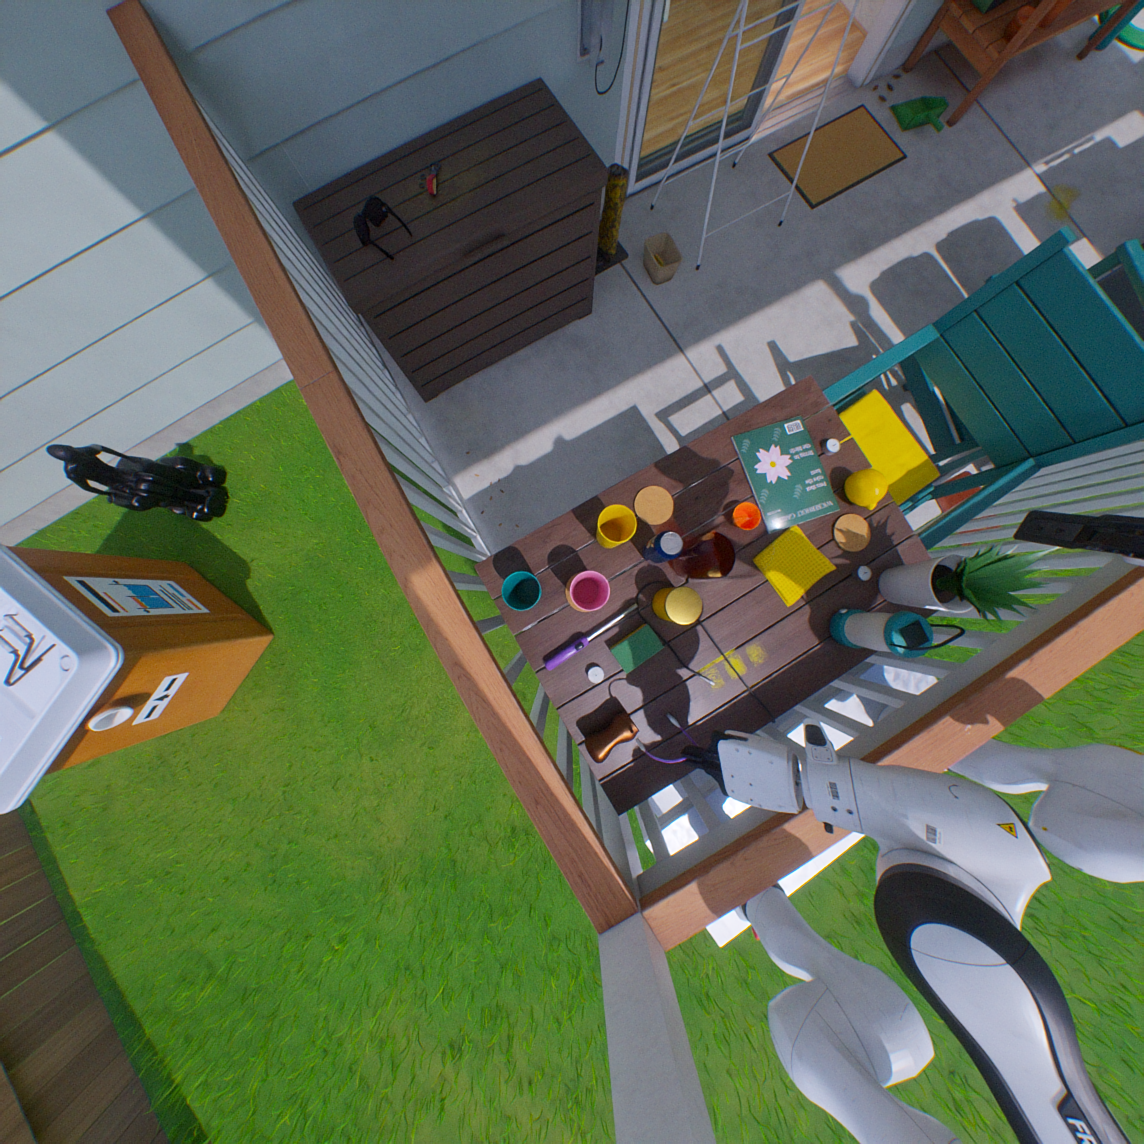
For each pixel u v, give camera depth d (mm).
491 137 970
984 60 1406
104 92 680
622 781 661
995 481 784
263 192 898
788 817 489
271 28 719
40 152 701
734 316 1503
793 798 370
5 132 659
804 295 1511
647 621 686
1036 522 266
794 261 1525
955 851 270
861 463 709
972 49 1417
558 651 682
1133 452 892
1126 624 502
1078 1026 1248
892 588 653
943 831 275
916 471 959
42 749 795
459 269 1022
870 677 814
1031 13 1337
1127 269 841
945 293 1509
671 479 708
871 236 1534
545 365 1489
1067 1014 182
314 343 547
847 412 978
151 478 1186
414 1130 1227
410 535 520
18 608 776
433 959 1268
